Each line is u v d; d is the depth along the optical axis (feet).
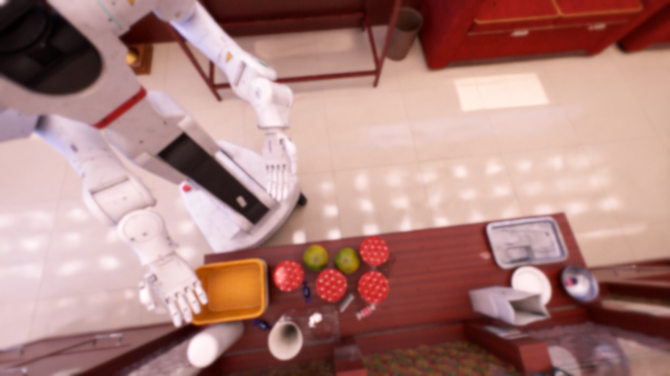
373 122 5.630
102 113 1.502
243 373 2.175
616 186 5.219
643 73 6.139
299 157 5.344
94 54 1.282
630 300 2.854
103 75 1.379
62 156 5.292
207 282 2.247
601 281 3.312
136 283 4.539
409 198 5.090
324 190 5.123
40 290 4.486
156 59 6.110
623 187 5.213
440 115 5.705
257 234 3.789
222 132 5.510
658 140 5.566
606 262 4.742
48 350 3.293
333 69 6.075
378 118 5.663
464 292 2.416
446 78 6.028
